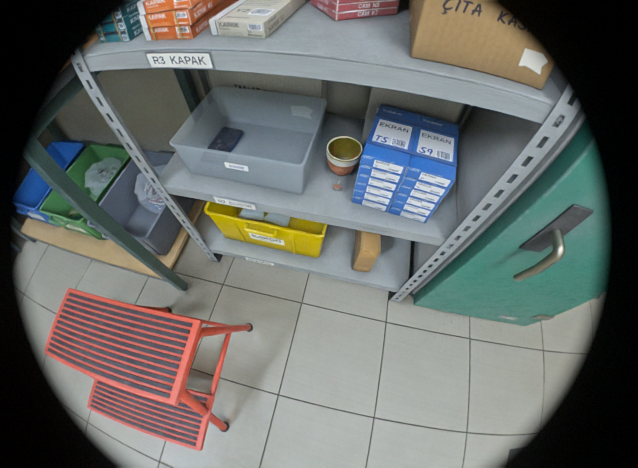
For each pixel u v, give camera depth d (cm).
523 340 93.4
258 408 84.1
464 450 76.1
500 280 61.8
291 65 33.3
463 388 86.1
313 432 80.6
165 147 116.2
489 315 83.8
